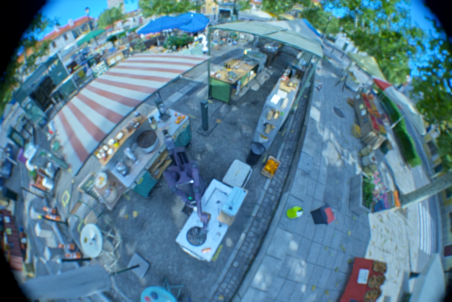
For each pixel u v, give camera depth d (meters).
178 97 4.178
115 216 2.300
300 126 4.232
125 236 2.164
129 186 1.829
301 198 2.548
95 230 1.522
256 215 2.794
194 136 3.505
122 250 2.010
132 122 2.086
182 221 2.539
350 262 2.349
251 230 2.633
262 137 3.302
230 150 3.439
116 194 1.704
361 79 10.275
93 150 0.706
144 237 2.249
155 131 2.348
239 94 4.569
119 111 0.900
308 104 4.661
